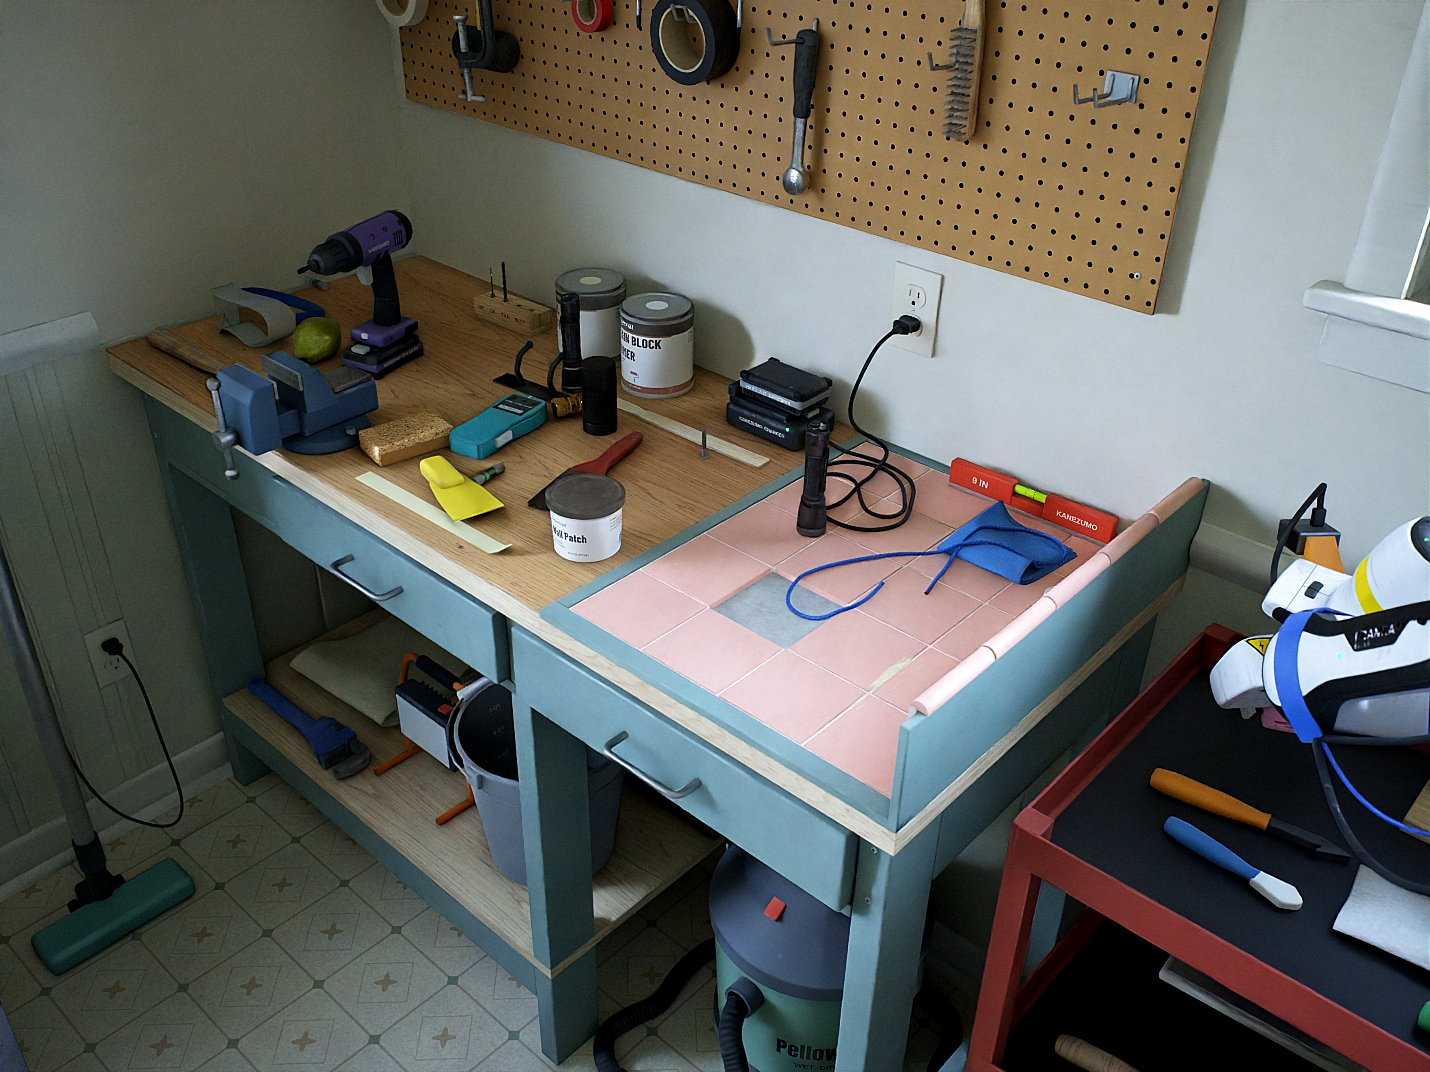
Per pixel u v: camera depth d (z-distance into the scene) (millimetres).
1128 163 1374
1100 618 1364
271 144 2102
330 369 1950
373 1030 2014
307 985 2084
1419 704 1013
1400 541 1055
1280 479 1420
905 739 1104
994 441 1662
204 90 1986
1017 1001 1445
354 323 2100
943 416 1702
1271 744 1363
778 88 1649
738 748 1274
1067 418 1574
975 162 1498
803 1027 1768
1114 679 1551
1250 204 1327
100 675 2225
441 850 2042
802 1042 1788
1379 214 1233
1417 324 1220
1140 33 1312
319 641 2499
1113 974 1512
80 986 2074
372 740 2259
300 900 2233
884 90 1543
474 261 2274
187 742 2418
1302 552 1249
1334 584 1181
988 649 1180
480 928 1958
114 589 2185
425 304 2174
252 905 2222
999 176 1484
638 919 2211
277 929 2179
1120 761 1336
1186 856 1224
